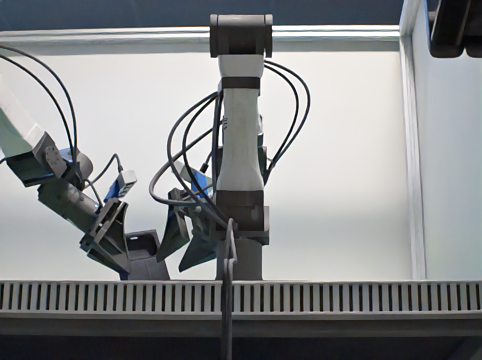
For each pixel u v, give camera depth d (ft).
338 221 7.440
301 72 7.904
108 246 5.524
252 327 4.104
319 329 4.087
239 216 4.384
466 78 5.535
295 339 4.826
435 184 6.711
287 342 4.898
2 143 5.328
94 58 8.041
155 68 7.980
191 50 8.023
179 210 5.376
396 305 3.974
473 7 1.069
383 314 3.962
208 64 7.970
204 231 5.384
